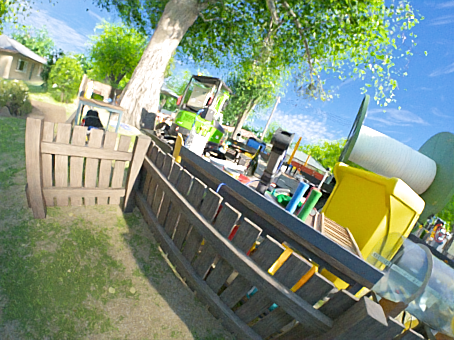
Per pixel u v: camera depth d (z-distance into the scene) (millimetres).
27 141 446
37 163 528
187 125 3484
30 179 512
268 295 429
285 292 403
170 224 899
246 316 512
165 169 965
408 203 666
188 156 1015
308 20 4605
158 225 955
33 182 532
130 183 1109
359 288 359
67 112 3214
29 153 473
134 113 5218
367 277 341
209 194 699
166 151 3118
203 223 651
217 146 4263
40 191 581
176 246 851
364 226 909
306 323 323
